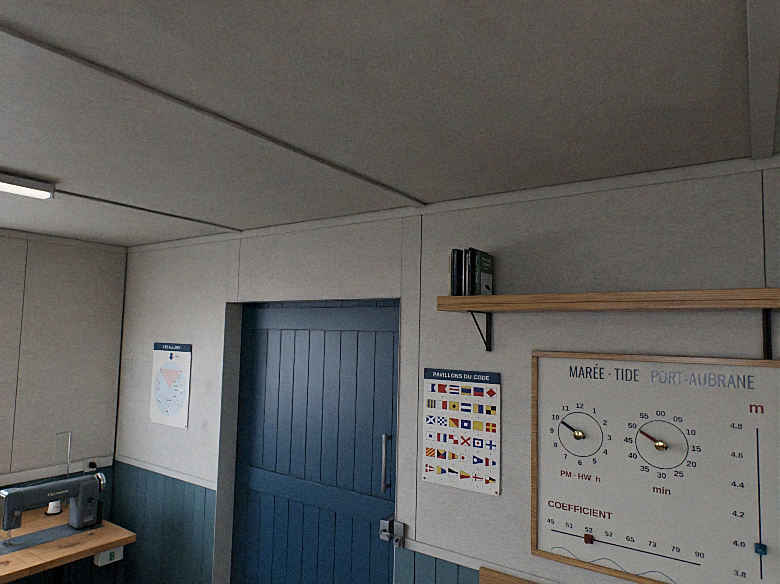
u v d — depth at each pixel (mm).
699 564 1563
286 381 2867
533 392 1883
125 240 3360
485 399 2015
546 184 1918
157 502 3200
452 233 2159
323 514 2646
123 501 3419
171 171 1866
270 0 889
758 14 877
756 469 1502
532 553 1843
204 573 2898
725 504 1538
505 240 2022
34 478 3113
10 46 1032
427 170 1787
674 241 1687
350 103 1280
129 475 3402
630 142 1490
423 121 1378
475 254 1921
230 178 1935
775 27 912
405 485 2199
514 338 1972
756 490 1498
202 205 2366
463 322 2100
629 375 1713
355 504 2513
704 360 1588
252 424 2998
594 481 1750
